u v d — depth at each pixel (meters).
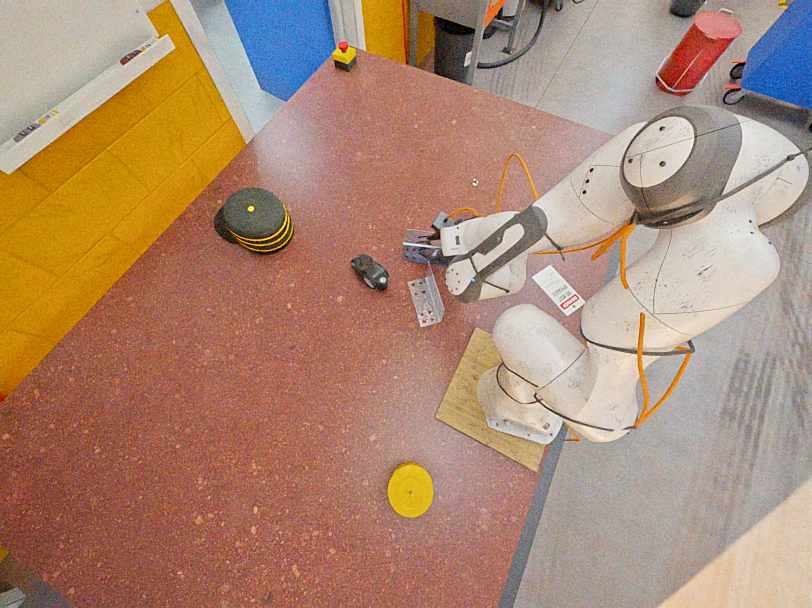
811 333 1.853
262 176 1.151
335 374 0.890
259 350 0.915
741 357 1.799
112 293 0.980
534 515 0.770
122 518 0.763
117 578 0.720
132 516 0.764
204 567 0.728
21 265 0.979
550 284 0.993
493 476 0.798
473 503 0.776
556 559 1.452
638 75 2.687
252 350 0.915
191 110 1.209
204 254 1.031
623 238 0.384
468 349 0.908
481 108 1.284
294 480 0.793
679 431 1.655
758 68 2.276
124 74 0.907
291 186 1.135
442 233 0.754
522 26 2.936
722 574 1.434
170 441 0.826
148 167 1.168
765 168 0.318
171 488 0.786
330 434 0.833
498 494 0.783
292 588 0.714
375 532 0.754
